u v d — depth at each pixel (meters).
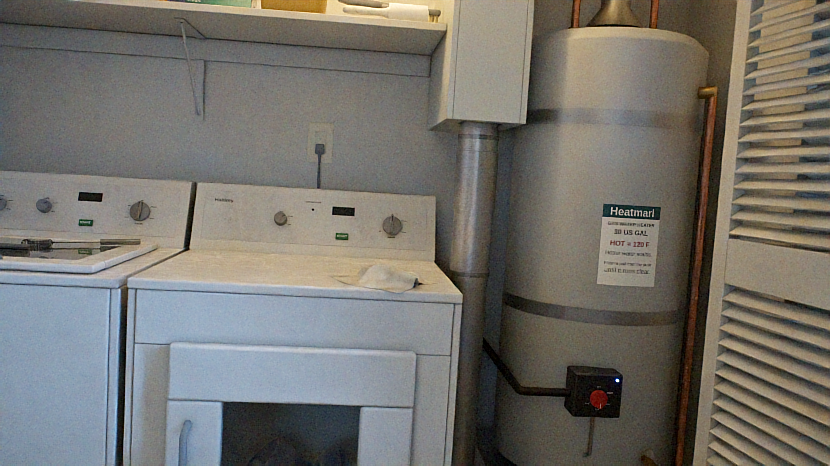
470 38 1.755
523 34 1.765
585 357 1.803
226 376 1.443
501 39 1.761
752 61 1.360
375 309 1.491
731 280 1.390
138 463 1.478
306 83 2.221
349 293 1.479
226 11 1.799
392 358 1.468
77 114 2.174
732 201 1.402
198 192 2.031
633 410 1.814
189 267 1.634
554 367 1.836
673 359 1.876
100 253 1.644
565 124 1.798
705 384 1.458
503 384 1.988
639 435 1.827
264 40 2.148
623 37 1.733
